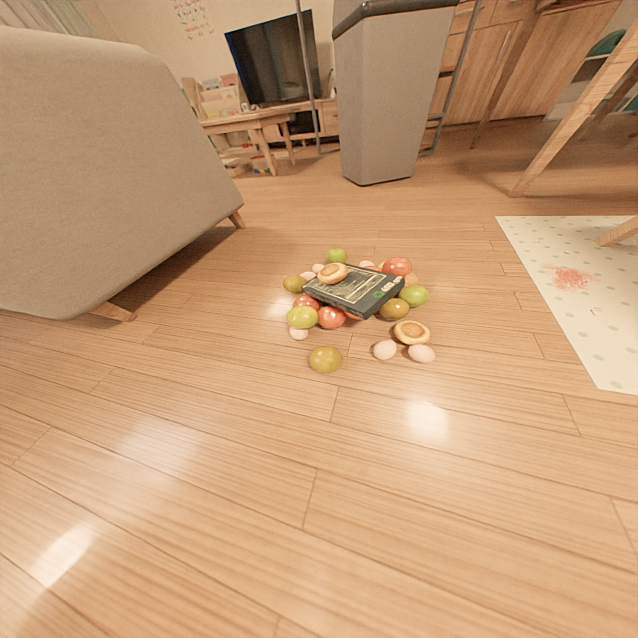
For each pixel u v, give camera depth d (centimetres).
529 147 129.7
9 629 21.4
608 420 28.2
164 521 26.0
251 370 39.8
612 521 22.0
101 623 21.1
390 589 20.6
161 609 21.3
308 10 156.0
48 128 32.8
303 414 33.1
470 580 20.4
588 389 31.1
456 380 34.1
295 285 49.1
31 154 31.8
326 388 35.6
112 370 43.4
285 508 25.6
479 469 26.1
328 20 170.7
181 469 29.7
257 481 27.7
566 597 19.2
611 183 80.1
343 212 89.4
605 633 17.8
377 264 59.6
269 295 55.2
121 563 23.8
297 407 33.9
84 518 27.0
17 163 30.8
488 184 93.6
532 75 156.5
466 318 42.7
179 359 43.5
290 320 38.0
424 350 34.2
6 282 31.8
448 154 139.9
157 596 21.9
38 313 37.0
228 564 22.9
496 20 138.4
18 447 34.4
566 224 63.1
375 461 27.8
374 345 40.6
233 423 33.3
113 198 42.0
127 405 37.5
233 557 23.2
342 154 114.6
